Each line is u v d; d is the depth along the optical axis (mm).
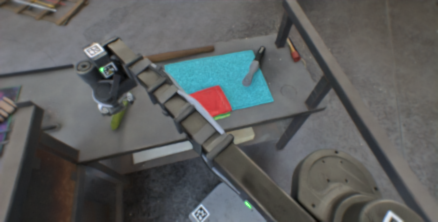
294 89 909
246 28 1862
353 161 352
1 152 751
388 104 1498
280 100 880
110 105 514
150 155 1143
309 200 321
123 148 765
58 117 821
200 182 1210
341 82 657
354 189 333
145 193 1175
